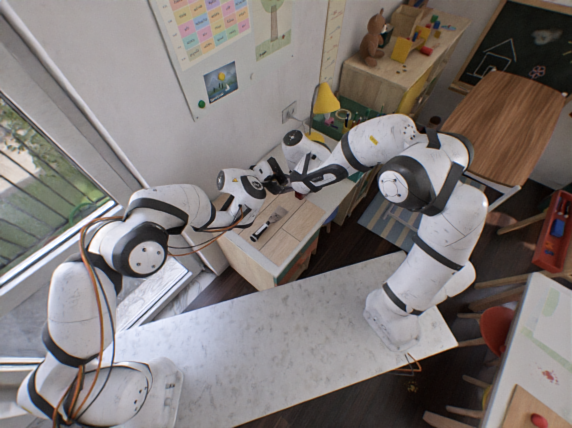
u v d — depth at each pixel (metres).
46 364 0.481
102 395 0.490
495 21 1.662
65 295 0.456
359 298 0.963
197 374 0.835
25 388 0.498
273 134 1.291
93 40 0.532
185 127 0.839
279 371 0.839
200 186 1.065
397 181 0.460
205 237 1.323
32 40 0.490
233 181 0.799
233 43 0.795
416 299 0.588
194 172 0.990
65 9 0.475
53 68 0.543
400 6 1.552
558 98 1.514
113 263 0.481
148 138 0.755
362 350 0.871
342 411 1.331
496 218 1.954
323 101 1.058
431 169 0.451
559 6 1.452
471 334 1.524
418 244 0.544
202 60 0.744
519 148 1.291
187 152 0.905
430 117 2.357
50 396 0.486
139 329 0.907
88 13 0.503
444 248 0.506
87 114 0.665
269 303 0.954
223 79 0.830
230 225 0.795
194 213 0.621
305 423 1.305
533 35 1.597
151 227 0.522
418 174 0.443
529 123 1.394
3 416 0.917
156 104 0.717
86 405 0.483
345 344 0.881
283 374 0.834
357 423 1.305
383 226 1.915
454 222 0.466
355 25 1.335
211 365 0.848
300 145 0.794
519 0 1.532
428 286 0.572
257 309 0.943
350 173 0.656
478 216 0.453
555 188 2.091
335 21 1.164
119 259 0.470
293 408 1.338
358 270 1.021
